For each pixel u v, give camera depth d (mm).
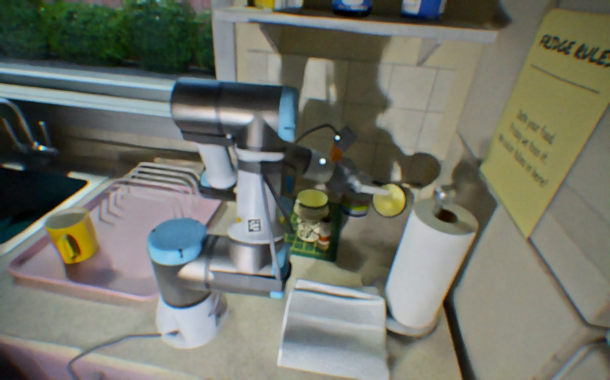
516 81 541
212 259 467
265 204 428
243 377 507
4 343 620
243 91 416
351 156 934
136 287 637
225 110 415
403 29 568
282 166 454
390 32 574
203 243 478
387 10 728
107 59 4814
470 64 757
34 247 701
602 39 362
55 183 995
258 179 439
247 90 417
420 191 960
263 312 610
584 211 356
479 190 622
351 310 583
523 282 447
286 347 506
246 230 453
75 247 661
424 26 560
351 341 530
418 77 789
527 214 454
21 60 4953
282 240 479
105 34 4502
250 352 542
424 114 834
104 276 656
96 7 4721
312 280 683
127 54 4772
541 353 392
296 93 421
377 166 937
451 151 810
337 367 495
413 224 508
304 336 532
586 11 398
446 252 483
